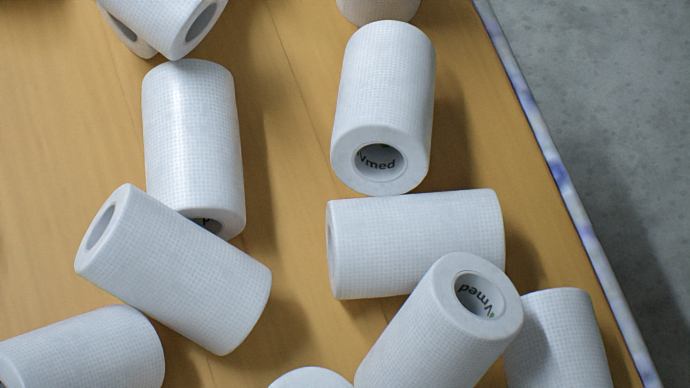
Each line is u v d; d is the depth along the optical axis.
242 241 0.684
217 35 0.742
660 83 0.995
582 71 1.001
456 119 0.715
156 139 0.670
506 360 0.624
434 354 0.582
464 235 0.637
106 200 0.649
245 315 0.623
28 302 0.670
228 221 0.660
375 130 0.642
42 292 0.672
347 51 0.699
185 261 0.618
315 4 0.751
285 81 0.728
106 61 0.736
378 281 0.639
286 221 0.689
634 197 0.951
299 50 0.737
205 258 0.622
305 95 0.724
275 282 0.673
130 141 0.712
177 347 0.658
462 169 0.701
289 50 0.737
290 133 0.713
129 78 0.730
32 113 0.721
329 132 0.713
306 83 0.727
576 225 0.692
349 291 0.642
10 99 0.725
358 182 0.662
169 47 0.661
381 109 0.647
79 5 0.753
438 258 0.636
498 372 0.648
